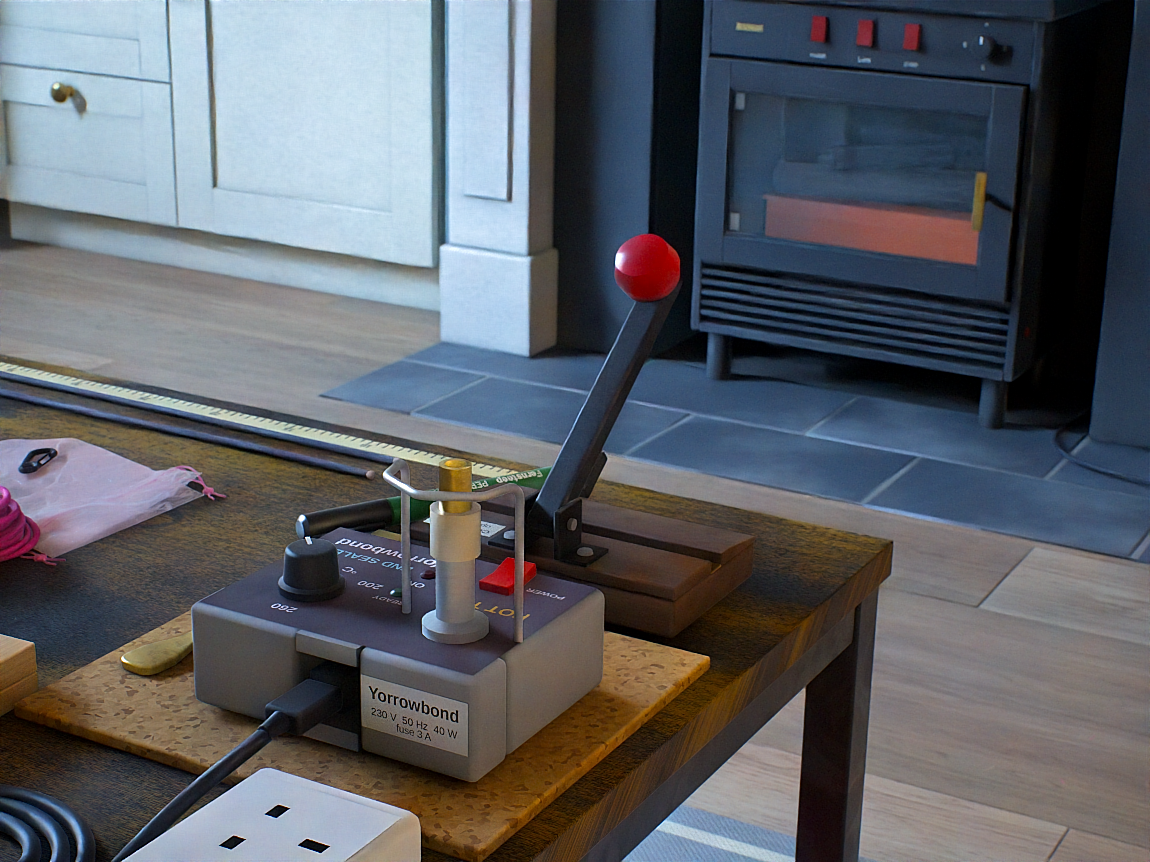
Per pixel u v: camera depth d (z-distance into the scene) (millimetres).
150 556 899
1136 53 2323
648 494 988
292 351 2793
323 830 615
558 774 702
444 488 690
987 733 1733
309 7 2916
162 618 836
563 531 834
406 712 692
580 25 2669
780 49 2491
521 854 662
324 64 2930
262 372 2697
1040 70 2340
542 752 717
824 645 894
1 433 1056
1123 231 2387
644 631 824
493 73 2673
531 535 850
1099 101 2599
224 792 697
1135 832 1577
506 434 2470
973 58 2374
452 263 2785
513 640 704
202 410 1098
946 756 1691
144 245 3261
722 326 2639
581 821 688
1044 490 2304
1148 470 2379
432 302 3010
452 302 2803
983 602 2005
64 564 889
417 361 2747
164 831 657
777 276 2848
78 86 3165
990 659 1877
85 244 3325
